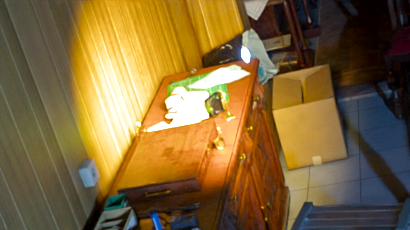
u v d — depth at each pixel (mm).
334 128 4944
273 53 6519
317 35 6835
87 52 3518
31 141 2868
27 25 3001
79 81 3377
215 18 5289
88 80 3473
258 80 4347
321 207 3160
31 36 3017
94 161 3377
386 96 5654
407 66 5254
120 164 3653
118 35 3935
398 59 5107
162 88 4339
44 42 3117
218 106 3833
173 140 3548
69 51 3333
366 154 5009
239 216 3489
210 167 3380
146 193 3251
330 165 5008
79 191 3180
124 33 4024
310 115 4919
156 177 3276
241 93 3990
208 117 3839
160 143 3556
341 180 4814
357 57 6394
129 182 3300
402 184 4594
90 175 3214
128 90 3931
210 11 5273
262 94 4359
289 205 4722
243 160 3781
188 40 5167
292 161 5056
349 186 4730
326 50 6701
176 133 3605
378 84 5847
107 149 3538
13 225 2637
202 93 3954
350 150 5108
